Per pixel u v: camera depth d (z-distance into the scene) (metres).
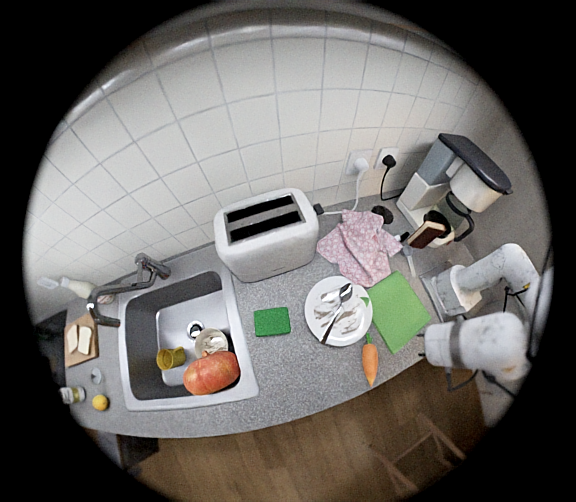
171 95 0.189
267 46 0.170
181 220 0.447
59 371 0.339
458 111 0.323
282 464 0.822
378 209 0.597
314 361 0.410
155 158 0.271
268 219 0.377
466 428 0.724
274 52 0.181
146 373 0.461
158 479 0.656
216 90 0.213
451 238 0.505
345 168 0.478
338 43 0.178
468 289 0.343
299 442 0.903
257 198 0.404
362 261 0.485
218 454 0.851
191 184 0.364
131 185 0.291
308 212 0.378
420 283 0.479
